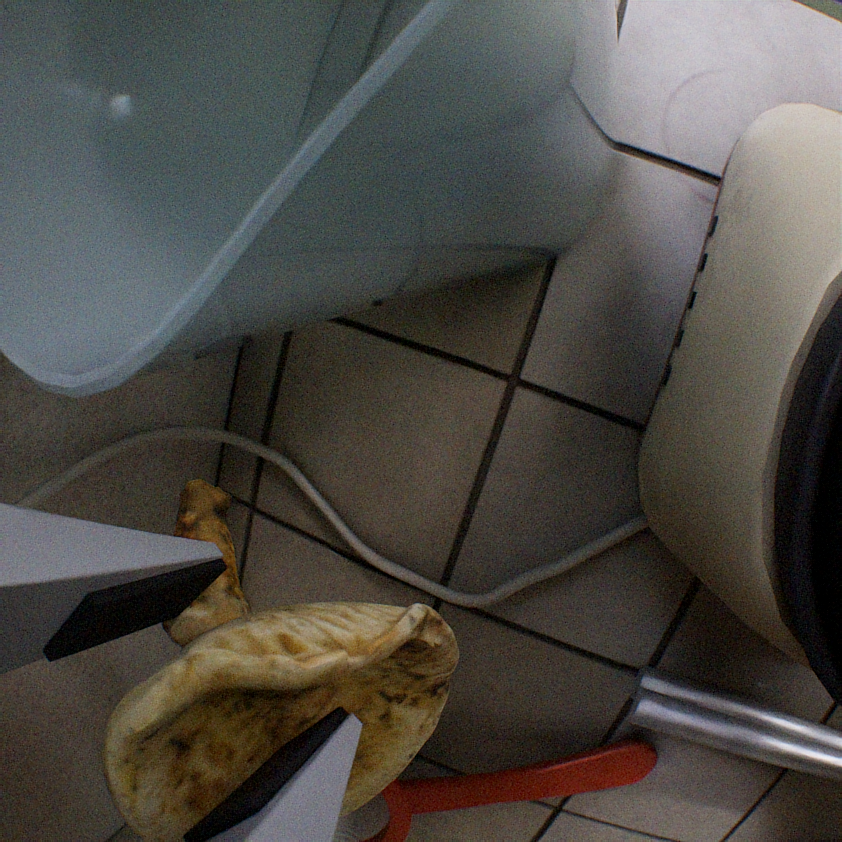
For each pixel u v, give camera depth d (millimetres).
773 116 162
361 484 296
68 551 57
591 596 270
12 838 203
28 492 195
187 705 64
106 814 296
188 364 271
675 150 221
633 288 240
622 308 243
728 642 252
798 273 118
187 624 94
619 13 216
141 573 70
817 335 111
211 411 303
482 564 284
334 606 84
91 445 224
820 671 105
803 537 102
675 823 277
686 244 229
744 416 130
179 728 69
